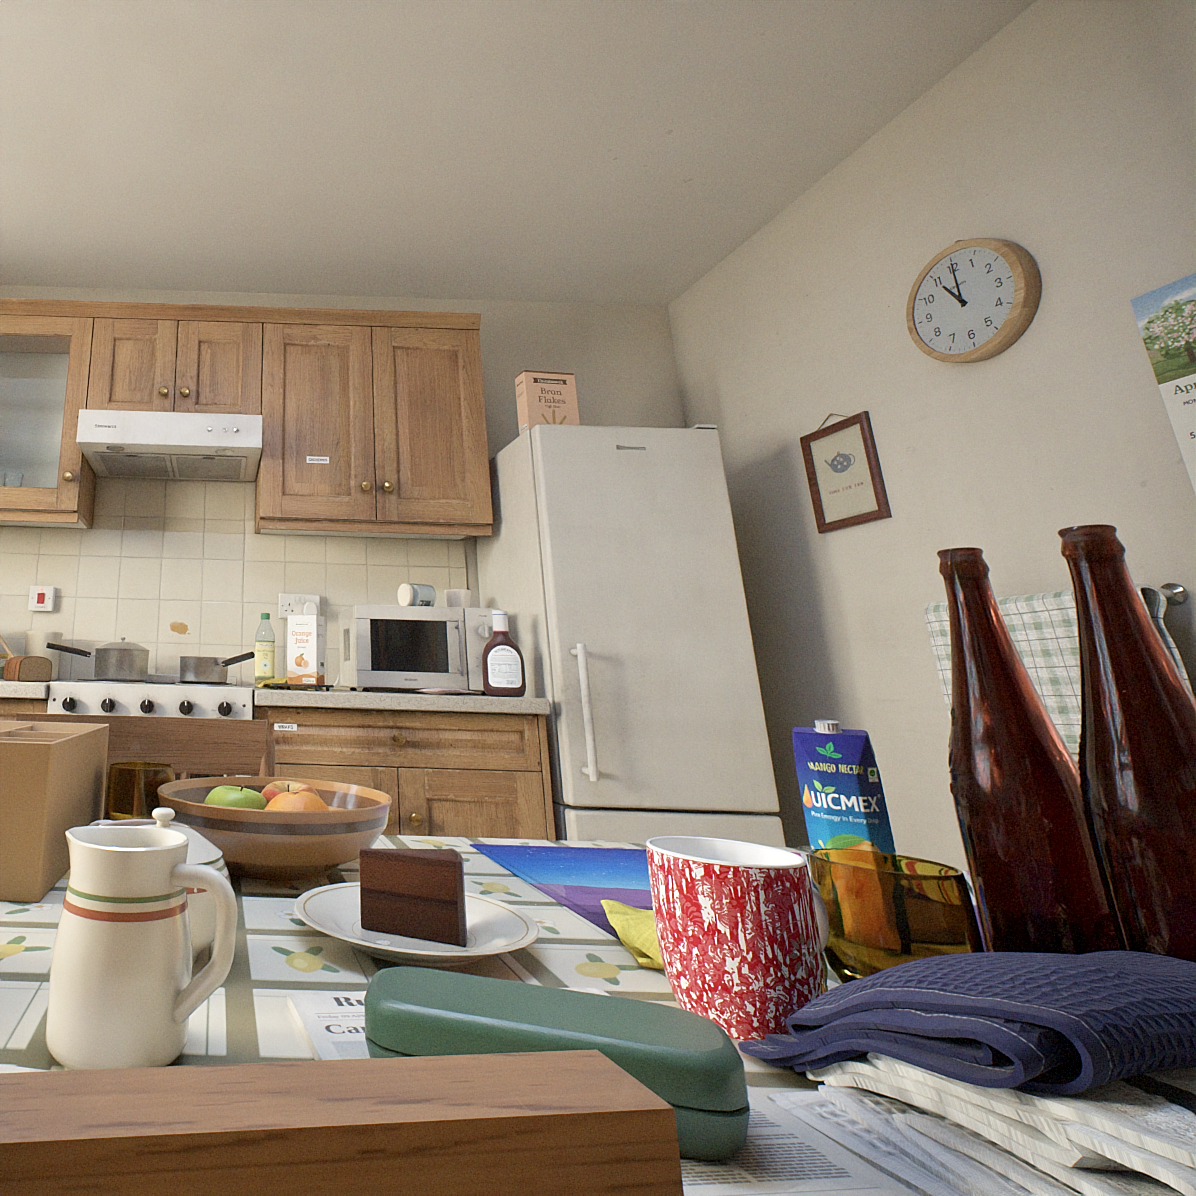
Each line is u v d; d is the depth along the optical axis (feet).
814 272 7.569
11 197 8.205
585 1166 0.346
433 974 1.262
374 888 1.903
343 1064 0.389
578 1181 0.344
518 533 7.762
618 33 5.928
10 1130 0.324
